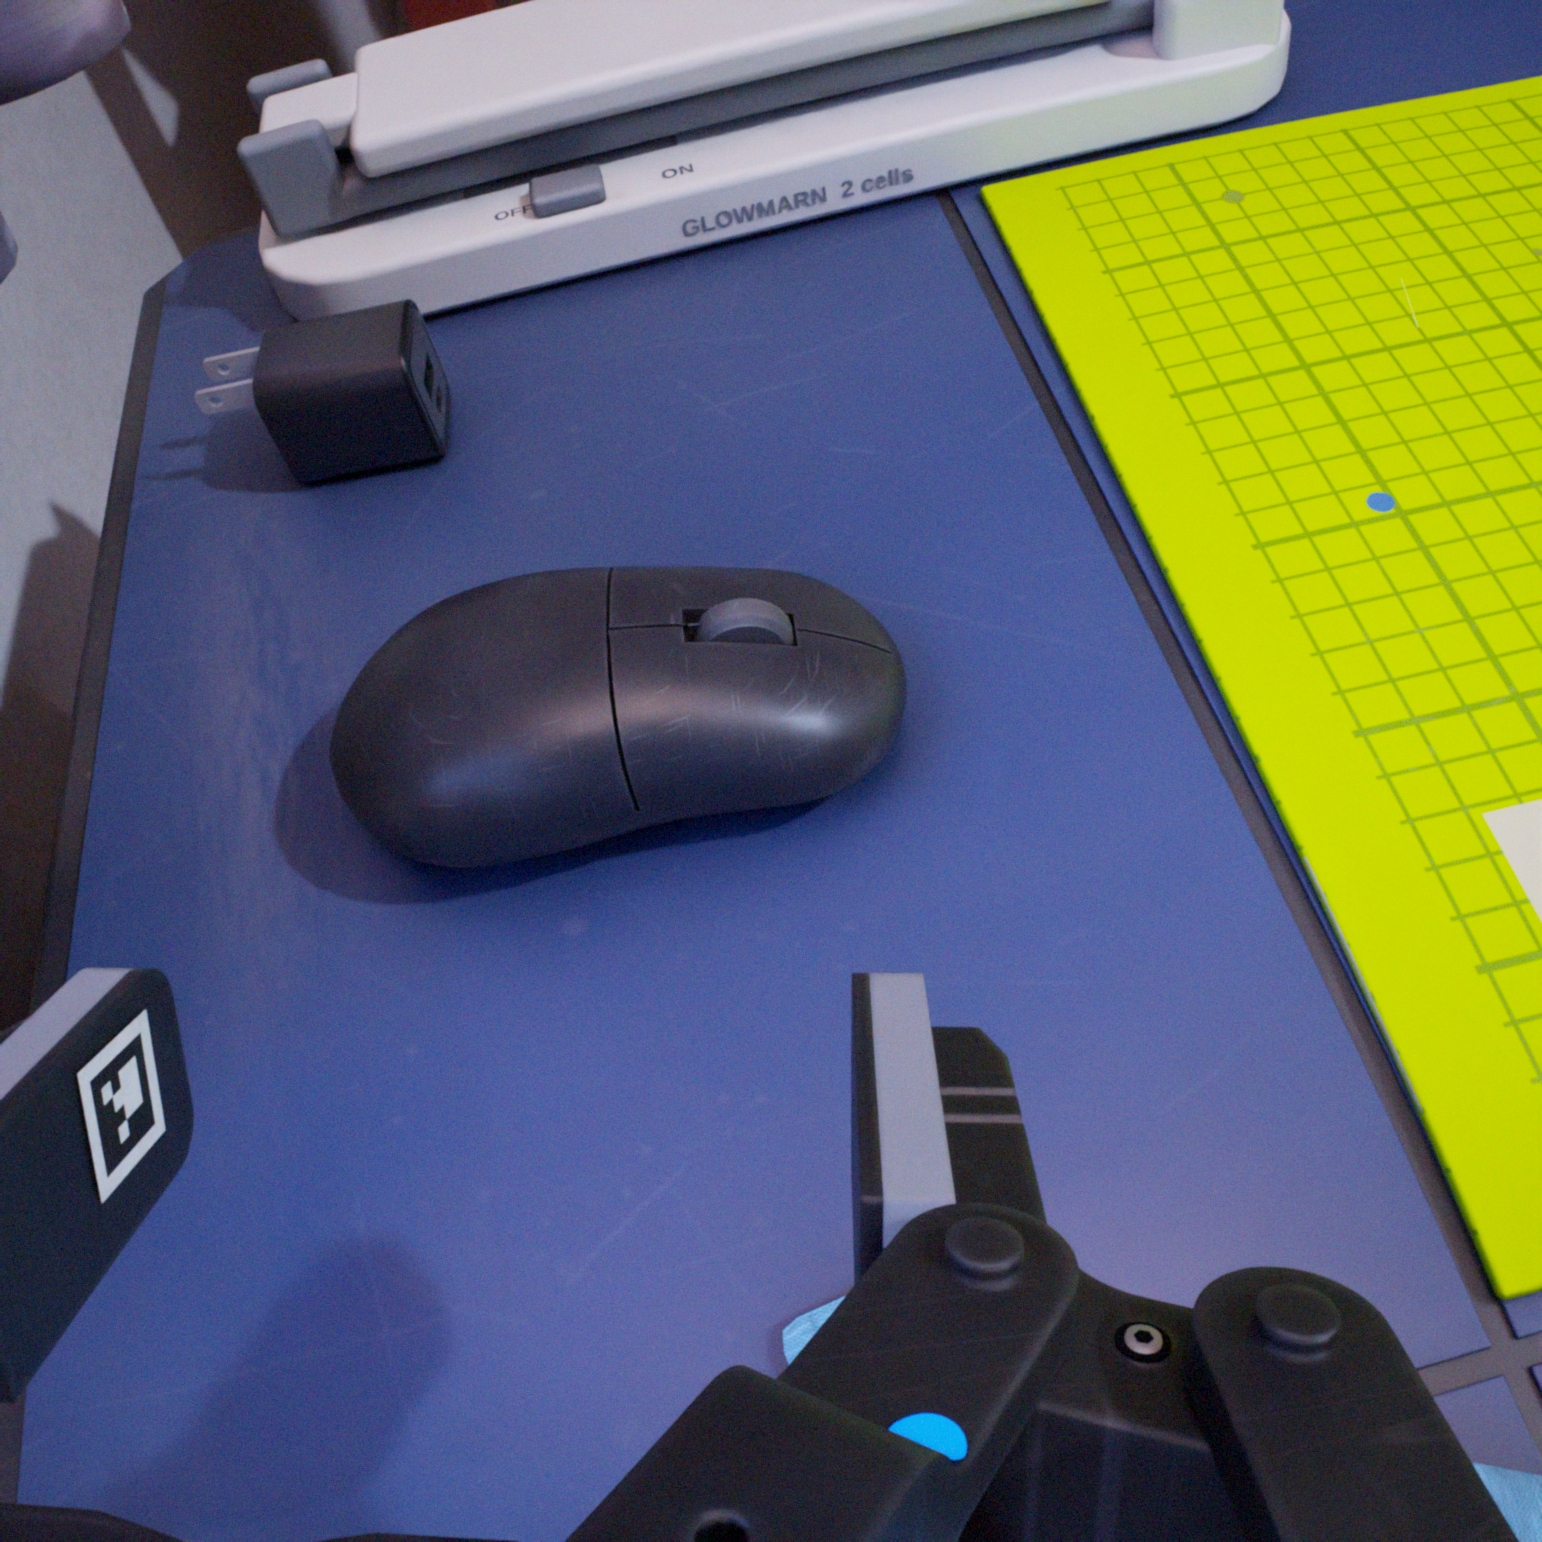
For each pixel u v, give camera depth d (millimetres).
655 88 351
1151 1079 223
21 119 640
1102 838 250
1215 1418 77
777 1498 64
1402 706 253
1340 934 230
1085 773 259
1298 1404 75
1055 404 322
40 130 660
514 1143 234
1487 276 320
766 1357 207
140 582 335
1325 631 266
